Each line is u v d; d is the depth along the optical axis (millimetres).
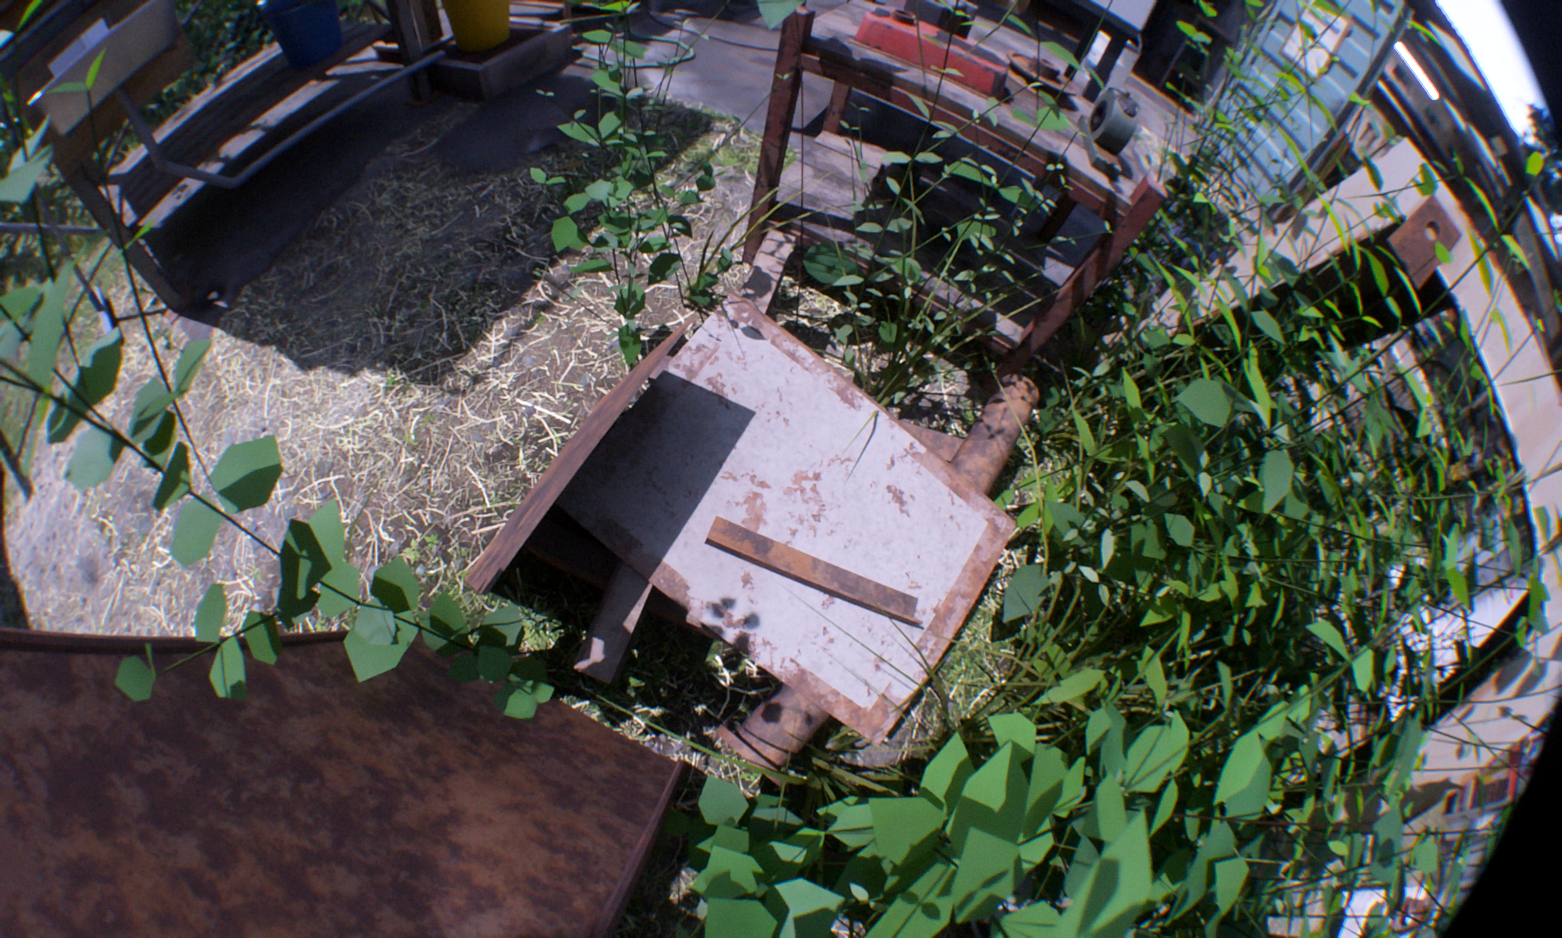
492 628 646
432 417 933
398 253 1136
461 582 794
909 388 1032
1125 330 965
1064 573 557
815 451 712
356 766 291
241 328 1010
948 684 757
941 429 991
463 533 834
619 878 329
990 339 933
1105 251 644
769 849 368
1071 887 267
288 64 1170
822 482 695
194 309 1030
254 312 1035
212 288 1067
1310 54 1137
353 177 1288
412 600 437
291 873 153
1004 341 919
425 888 213
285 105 1594
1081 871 275
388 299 1065
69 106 341
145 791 117
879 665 600
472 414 942
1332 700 255
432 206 1222
